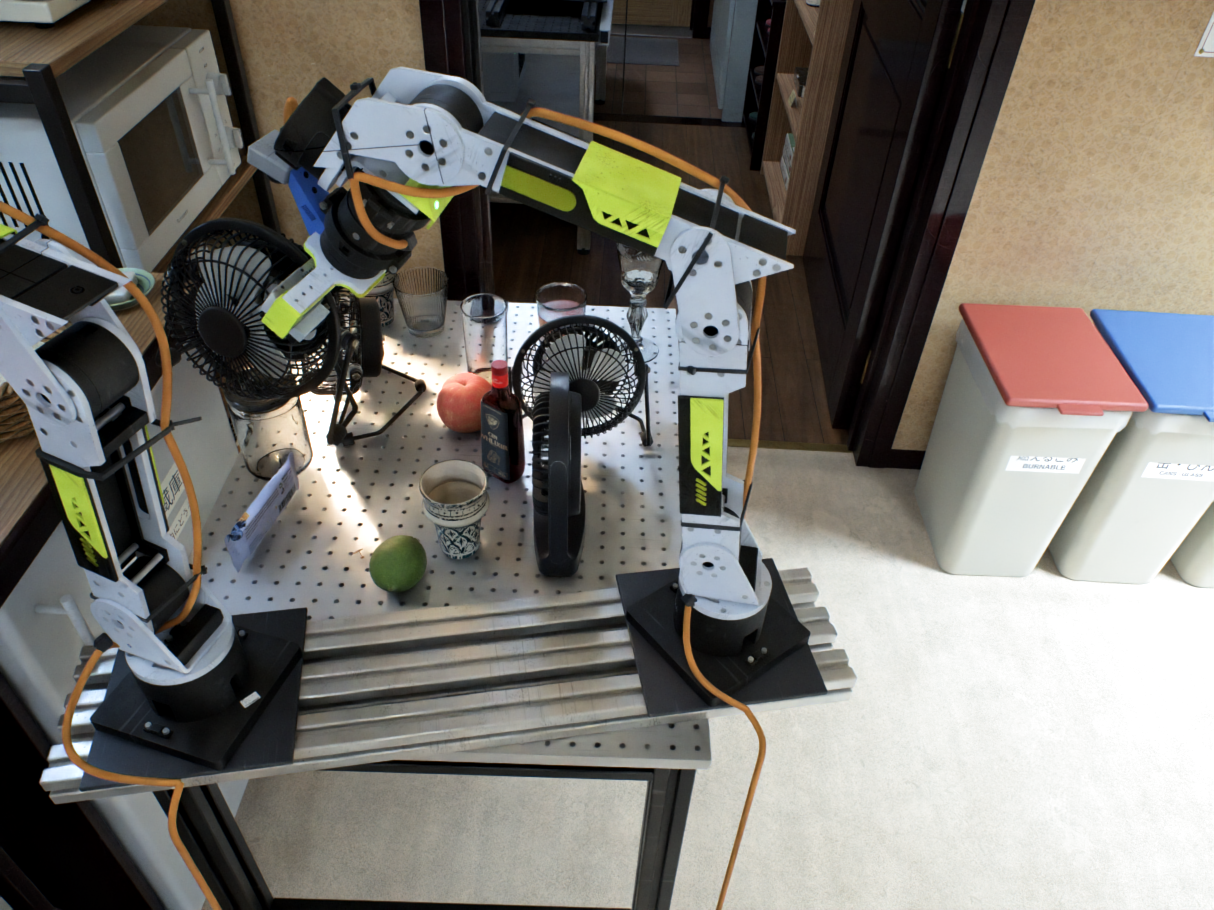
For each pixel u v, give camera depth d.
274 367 0.869
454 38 1.687
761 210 3.426
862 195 2.323
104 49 1.494
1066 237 1.905
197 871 0.843
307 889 1.500
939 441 2.091
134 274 1.246
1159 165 1.795
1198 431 1.749
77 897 1.305
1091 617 1.990
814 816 1.624
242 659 0.879
